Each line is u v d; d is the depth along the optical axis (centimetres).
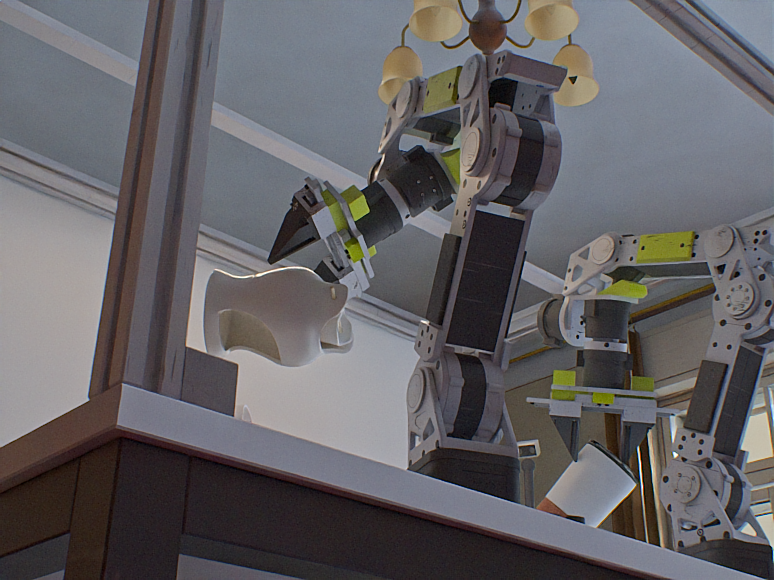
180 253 64.8
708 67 397.8
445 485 74.0
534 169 94.3
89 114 433.2
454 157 115.8
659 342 526.7
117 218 66.8
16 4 140.0
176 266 64.3
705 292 501.7
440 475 90.2
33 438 65.7
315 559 65.5
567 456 563.4
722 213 490.0
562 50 287.9
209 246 187.4
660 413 142.4
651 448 502.4
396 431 209.8
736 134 435.1
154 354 62.2
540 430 583.8
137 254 62.8
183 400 61.7
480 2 290.1
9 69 408.5
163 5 74.1
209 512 61.3
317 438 195.2
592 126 432.5
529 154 93.9
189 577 92.2
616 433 515.7
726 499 120.5
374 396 208.8
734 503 121.4
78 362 166.7
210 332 111.3
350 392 204.7
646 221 497.9
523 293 566.9
